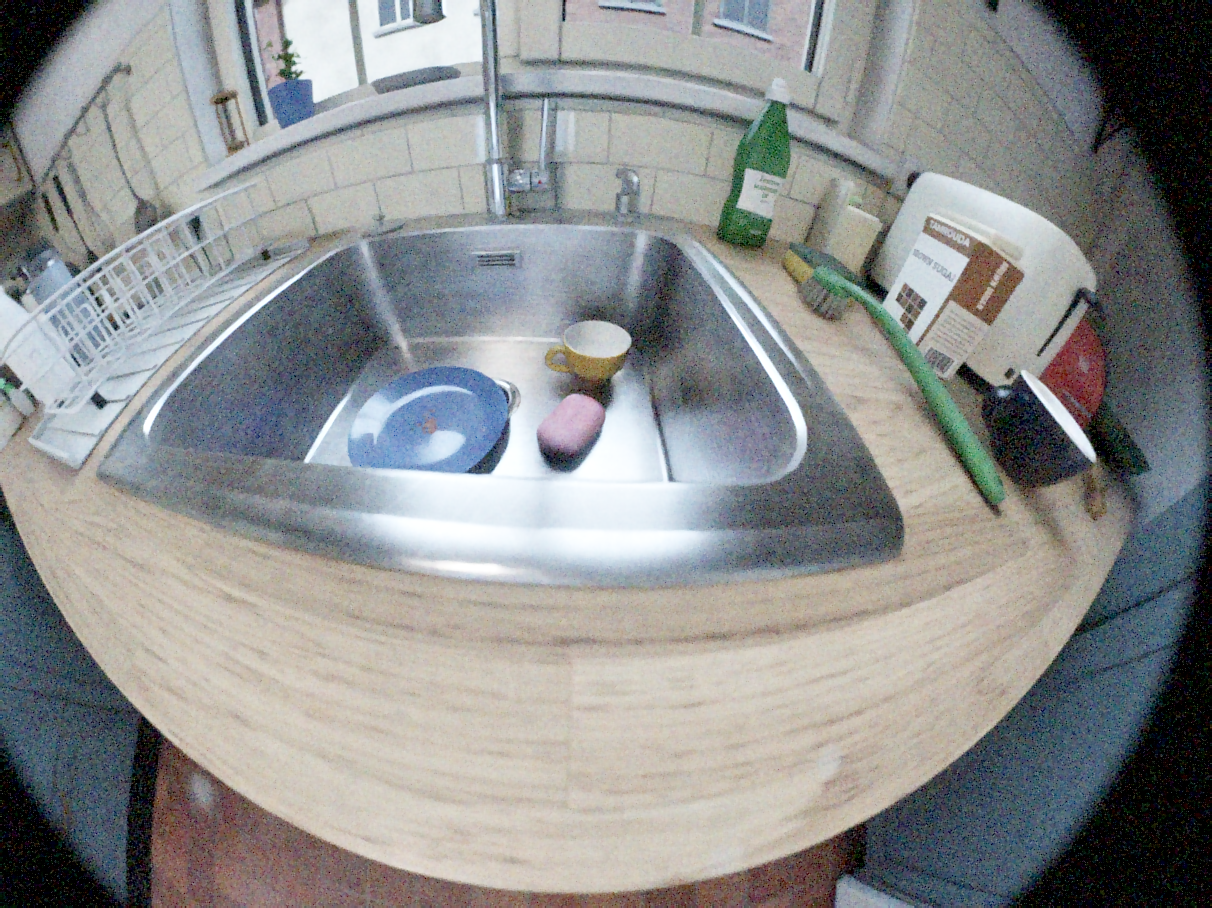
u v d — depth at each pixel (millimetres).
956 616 69
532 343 466
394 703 64
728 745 59
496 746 60
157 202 255
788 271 300
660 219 400
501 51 278
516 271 393
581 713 67
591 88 263
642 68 296
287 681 62
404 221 399
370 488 106
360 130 296
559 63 297
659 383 371
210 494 95
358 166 339
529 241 363
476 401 371
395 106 263
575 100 292
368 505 101
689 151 336
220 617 68
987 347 158
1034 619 53
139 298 404
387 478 109
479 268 382
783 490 110
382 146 322
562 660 76
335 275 340
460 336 469
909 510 104
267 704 55
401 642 76
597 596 88
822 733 56
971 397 174
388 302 420
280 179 322
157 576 69
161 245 329
